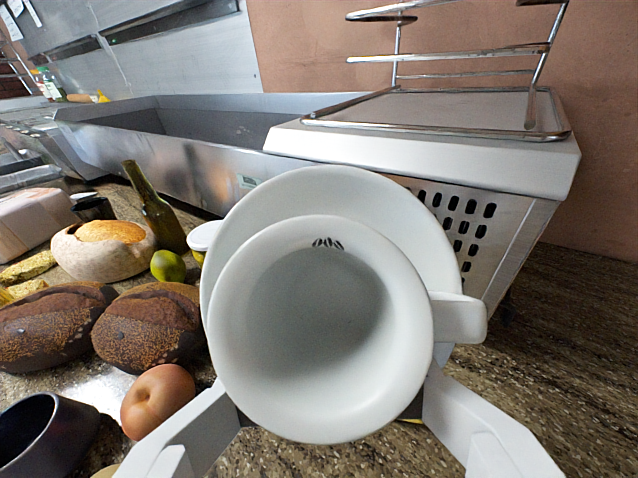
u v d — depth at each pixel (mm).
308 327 106
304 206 117
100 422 305
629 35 340
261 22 633
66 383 362
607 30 348
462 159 205
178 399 280
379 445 278
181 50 853
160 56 935
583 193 458
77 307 383
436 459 265
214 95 851
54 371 378
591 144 418
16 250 624
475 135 215
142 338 327
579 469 250
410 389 60
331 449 278
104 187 1014
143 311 349
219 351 63
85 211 616
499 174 191
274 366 74
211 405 68
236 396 63
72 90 1652
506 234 207
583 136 418
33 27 1453
